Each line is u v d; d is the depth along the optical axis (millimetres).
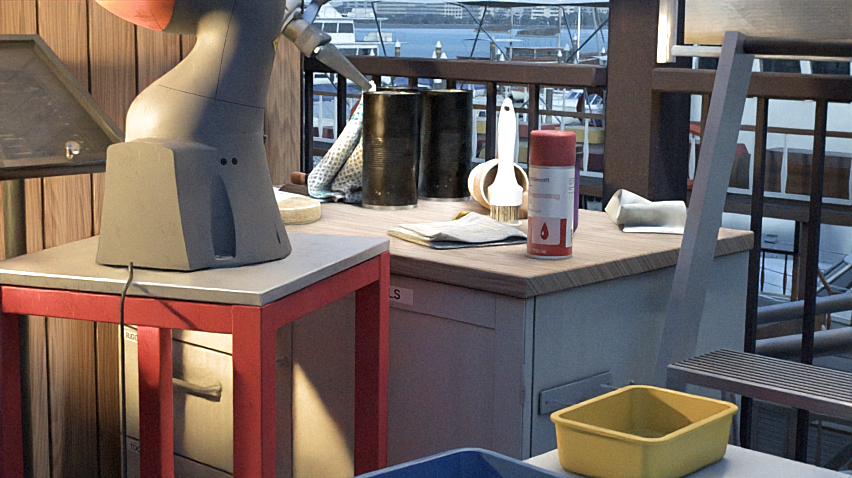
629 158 2458
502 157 2223
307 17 2495
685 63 2455
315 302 1668
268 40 1695
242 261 1670
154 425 2022
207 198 1659
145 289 1563
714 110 1947
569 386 1895
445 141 2487
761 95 2239
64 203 2437
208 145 1664
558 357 1879
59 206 2430
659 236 2142
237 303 1528
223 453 2300
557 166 1899
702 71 2311
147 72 2532
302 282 1622
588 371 1935
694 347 1960
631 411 1334
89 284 1586
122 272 1622
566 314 1881
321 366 2108
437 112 2481
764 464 1265
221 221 1678
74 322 2481
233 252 1678
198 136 1660
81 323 2492
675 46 2364
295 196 2318
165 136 1661
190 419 2354
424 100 2493
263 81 1709
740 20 2271
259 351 1528
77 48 2419
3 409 1651
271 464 1571
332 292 1717
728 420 1263
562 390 1885
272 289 1543
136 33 2509
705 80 2306
